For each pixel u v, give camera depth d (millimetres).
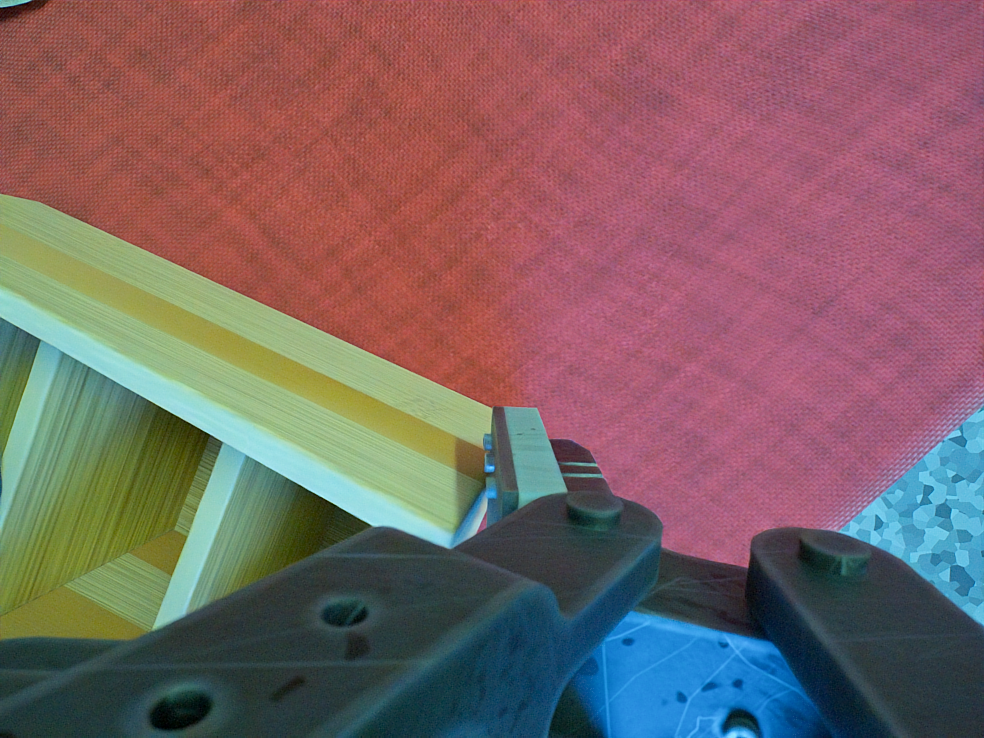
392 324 157
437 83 153
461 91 152
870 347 138
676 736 54
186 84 164
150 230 168
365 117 156
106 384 117
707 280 144
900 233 136
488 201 152
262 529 115
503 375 153
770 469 143
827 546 52
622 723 55
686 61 143
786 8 139
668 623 52
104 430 122
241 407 85
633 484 149
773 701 51
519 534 55
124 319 101
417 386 142
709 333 144
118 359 86
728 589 57
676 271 145
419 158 154
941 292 135
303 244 161
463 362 155
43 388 105
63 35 170
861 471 140
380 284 157
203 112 164
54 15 170
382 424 103
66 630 120
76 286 108
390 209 156
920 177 135
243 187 163
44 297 95
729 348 144
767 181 141
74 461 118
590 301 149
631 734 55
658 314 146
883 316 138
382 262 157
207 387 87
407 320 157
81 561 133
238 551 108
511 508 67
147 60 166
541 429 88
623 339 148
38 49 172
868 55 136
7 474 107
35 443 107
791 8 138
